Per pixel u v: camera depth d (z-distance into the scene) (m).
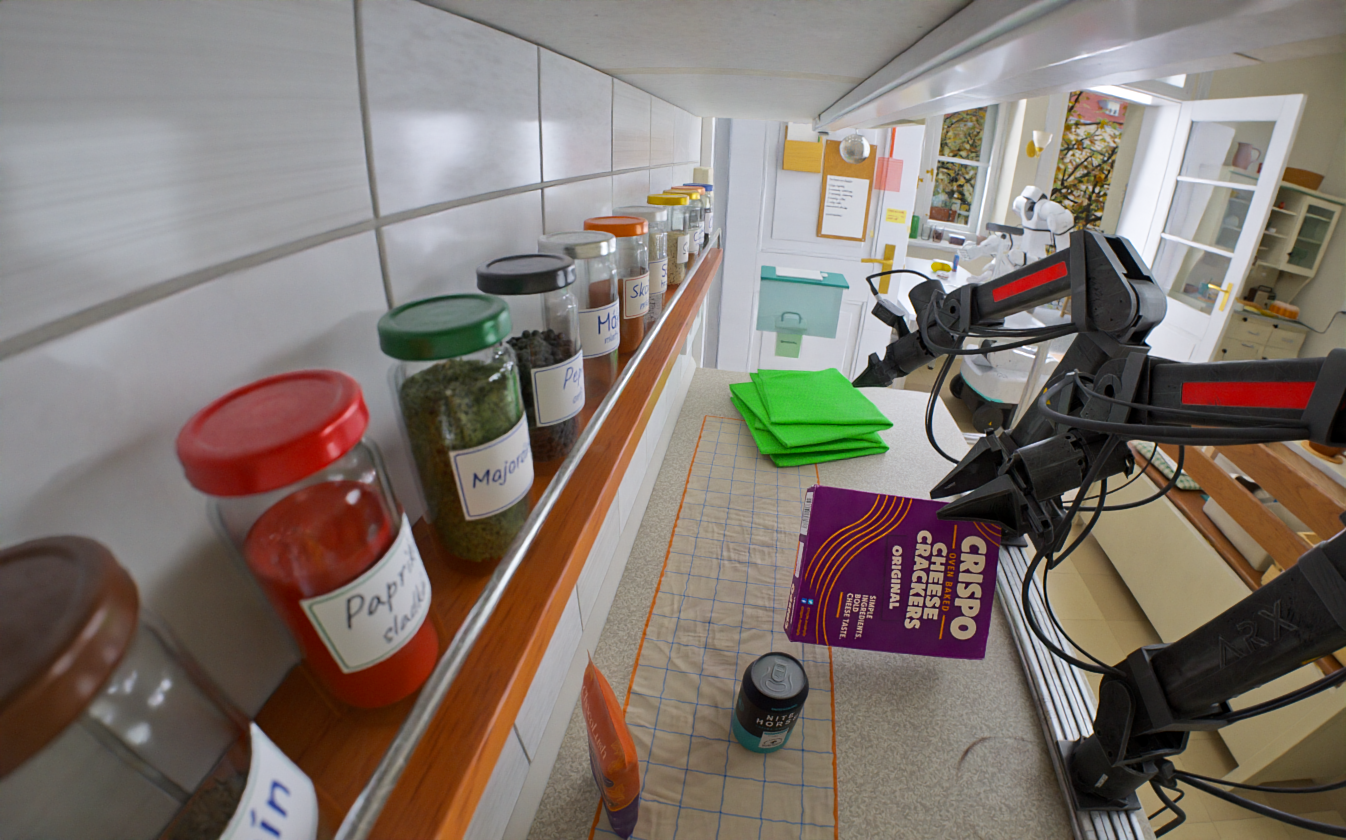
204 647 0.105
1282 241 2.423
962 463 0.479
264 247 0.119
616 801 0.284
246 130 0.105
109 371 0.080
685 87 0.468
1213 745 0.979
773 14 0.192
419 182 0.185
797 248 1.773
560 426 0.239
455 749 0.122
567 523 0.214
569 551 0.199
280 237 0.124
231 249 0.108
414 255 0.191
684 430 0.926
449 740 0.124
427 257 0.200
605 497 0.239
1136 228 3.081
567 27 0.223
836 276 0.981
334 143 0.137
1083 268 0.447
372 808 0.081
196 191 0.095
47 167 0.061
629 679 0.480
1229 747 0.915
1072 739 0.367
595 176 0.398
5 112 0.052
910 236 3.445
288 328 0.133
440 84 0.183
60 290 0.068
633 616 0.555
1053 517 0.436
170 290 0.095
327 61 0.125
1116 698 0.300
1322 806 0.748
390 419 0.189
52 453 0.069
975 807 0.342
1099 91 2.811
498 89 0.228
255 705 0.121
